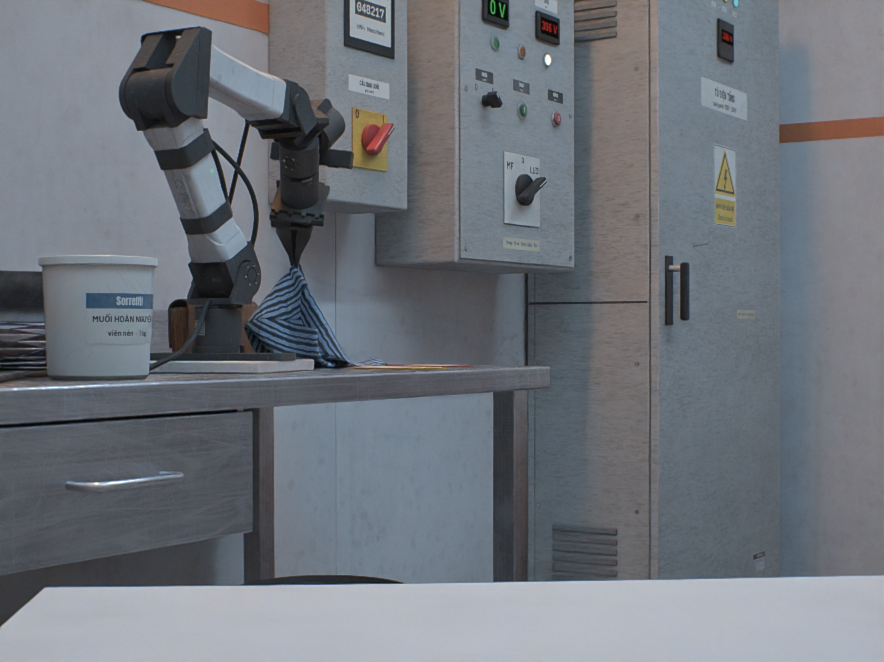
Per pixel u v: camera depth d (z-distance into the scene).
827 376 4.132
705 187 3.499
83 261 1.542
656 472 3.275
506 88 2.998
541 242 3.123
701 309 3.477
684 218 3.392
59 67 2.244
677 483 3.360
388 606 0.791
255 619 0.755
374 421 2.953
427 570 3.118
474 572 3.279
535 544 3.447
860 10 4.074
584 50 3.370
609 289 3.337
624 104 3.314
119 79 2.352
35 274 1.915
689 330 3.417
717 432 3.563
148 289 1.594
